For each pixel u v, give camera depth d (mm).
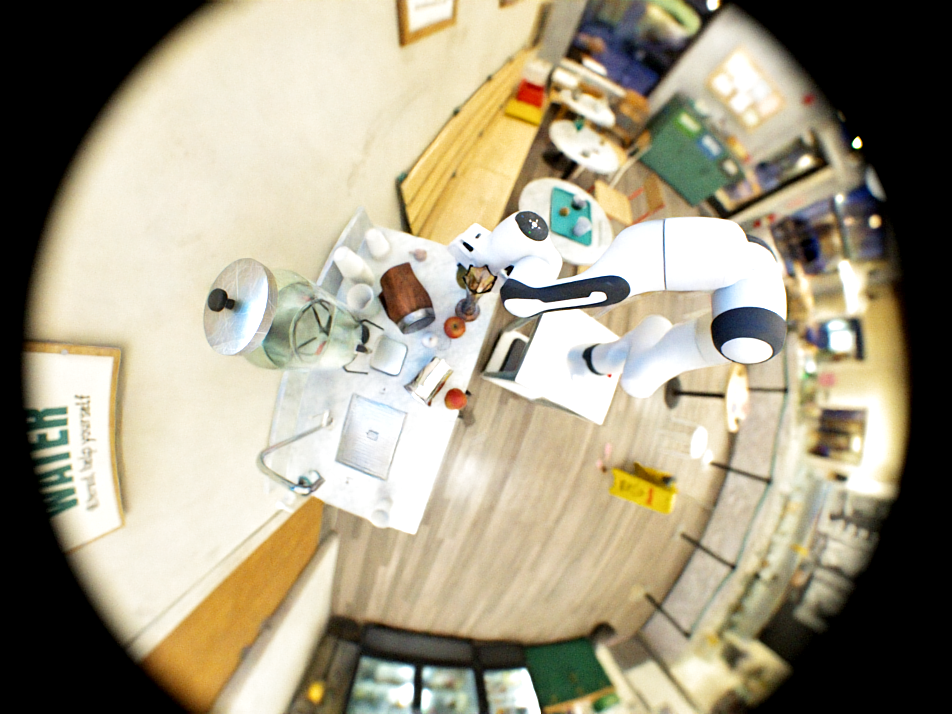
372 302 525
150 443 140
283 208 301
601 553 1669
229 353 174
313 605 921
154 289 124
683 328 315
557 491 1622
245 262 179
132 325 103
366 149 423
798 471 1391
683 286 200
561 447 1638
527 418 1610
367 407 604
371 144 426
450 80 511
